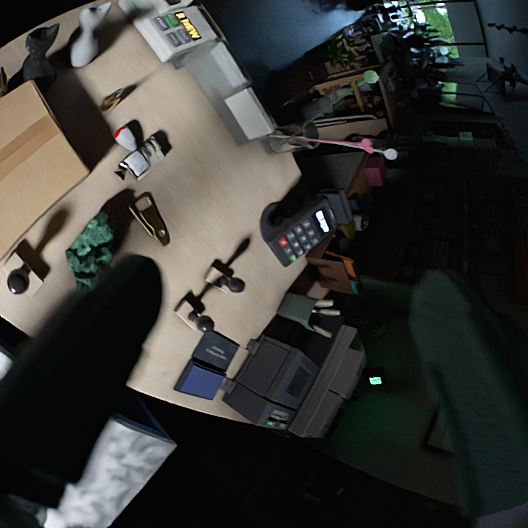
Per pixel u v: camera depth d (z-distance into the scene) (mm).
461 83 2046
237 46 1308
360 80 1692
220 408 511
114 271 62
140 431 342
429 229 1082
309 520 813
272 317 601
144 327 71
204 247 420
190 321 403
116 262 66
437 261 961
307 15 1791
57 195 193
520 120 1187
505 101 1443
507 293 719
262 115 351
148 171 306
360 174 1199
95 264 241
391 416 748
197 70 326
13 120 129
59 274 247
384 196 1321
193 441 1177
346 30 1471
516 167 1012
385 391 823
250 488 804
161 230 350
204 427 1316
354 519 872
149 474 353
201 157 380
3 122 121
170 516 938
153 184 329
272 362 509
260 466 863
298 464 895
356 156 1311
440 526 592
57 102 189
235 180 445
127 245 316
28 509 119
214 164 403
